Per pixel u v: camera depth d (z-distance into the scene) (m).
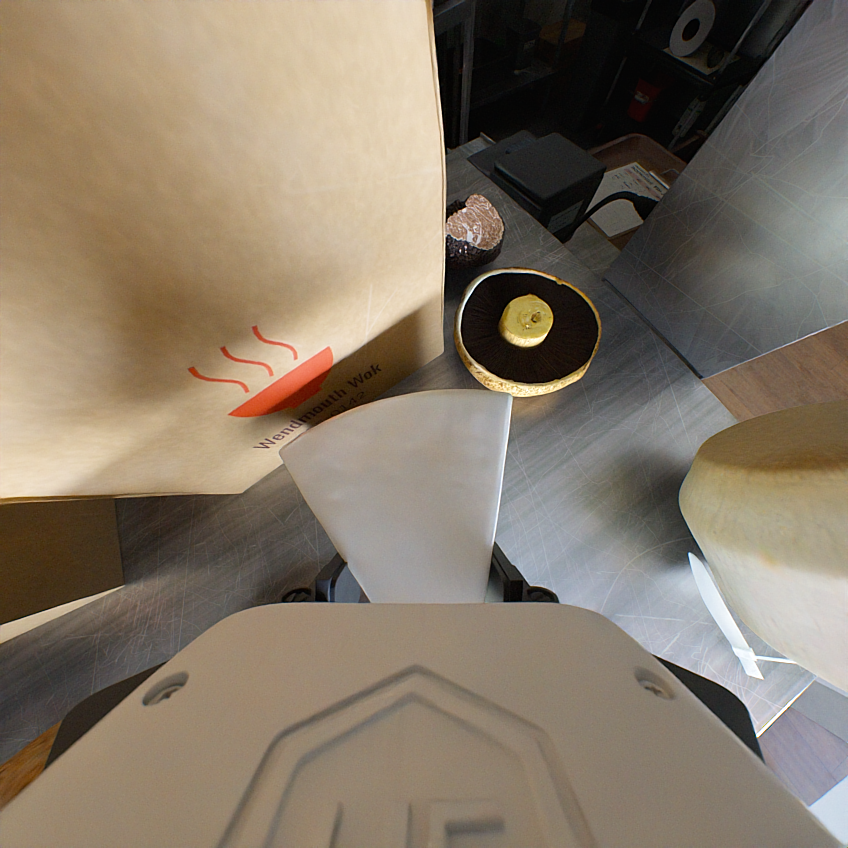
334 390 0.148
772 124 0.103
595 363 0.197
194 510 0.180
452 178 0.261
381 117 0.061
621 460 0.176
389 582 0.100
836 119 0.090
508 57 1.558
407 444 0.114
